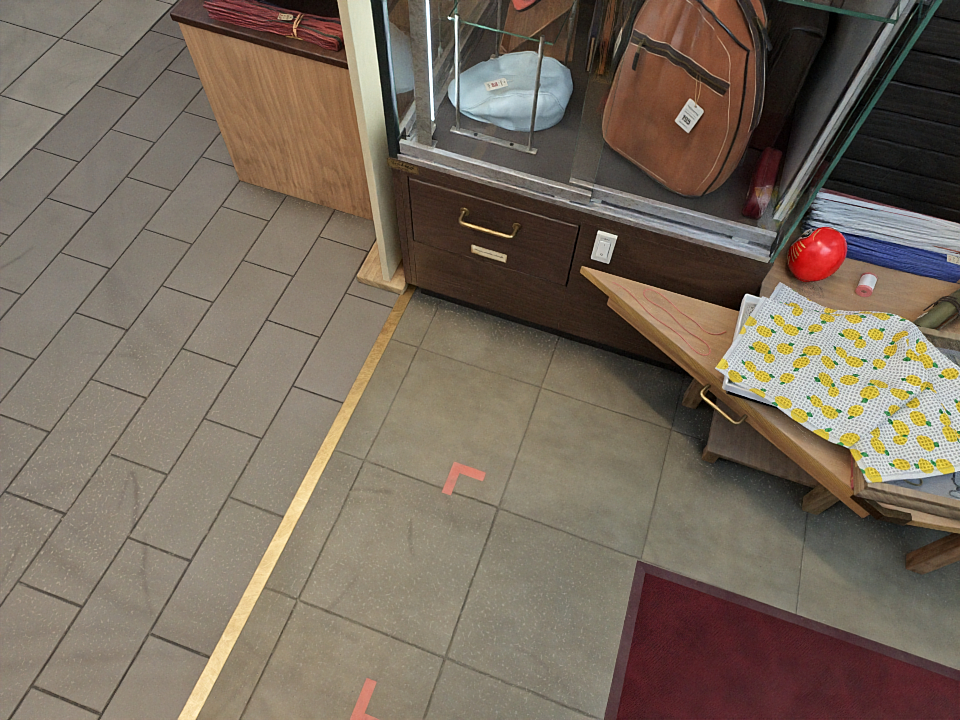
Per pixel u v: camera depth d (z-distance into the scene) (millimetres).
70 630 1414
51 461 1592
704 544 1535
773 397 1244
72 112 2166
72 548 1495
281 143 1842
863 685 1398
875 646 1438
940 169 1741
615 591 1478
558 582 1484
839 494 1268
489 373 1739
